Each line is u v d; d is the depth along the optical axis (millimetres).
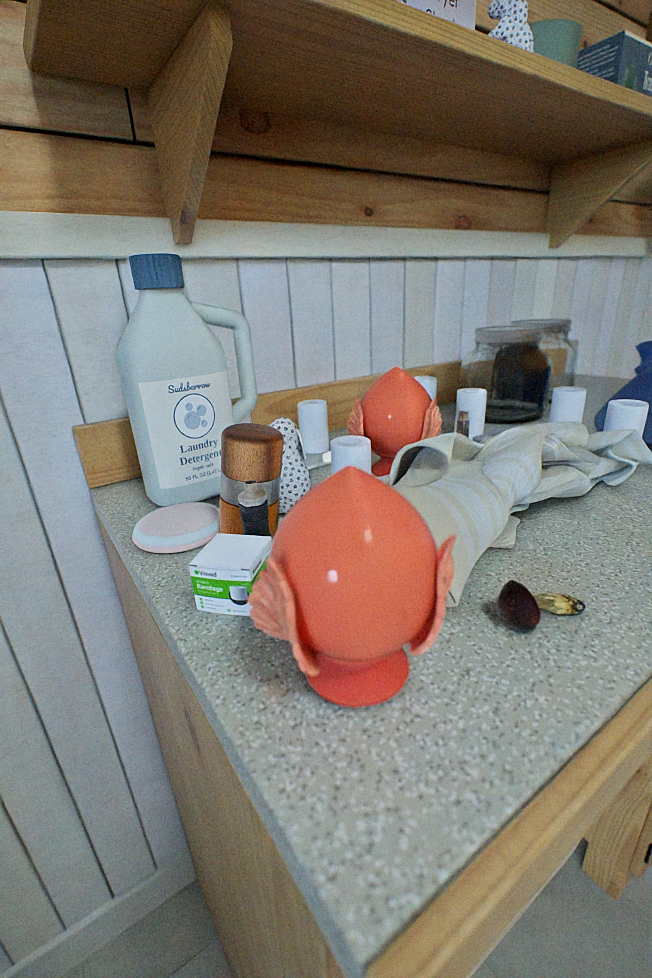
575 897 904
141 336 472
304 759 236
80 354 576
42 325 545
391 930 171
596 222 1106
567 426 529
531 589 358
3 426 553
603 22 923
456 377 959
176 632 334
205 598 349
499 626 321
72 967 846
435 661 294
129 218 550
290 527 235
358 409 557
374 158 726
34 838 738
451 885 183
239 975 673
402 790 219
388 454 571
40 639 651
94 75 490
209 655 310
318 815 210
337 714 261
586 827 227
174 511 490
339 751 239
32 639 645
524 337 751
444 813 208
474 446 424
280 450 419
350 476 232
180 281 488
